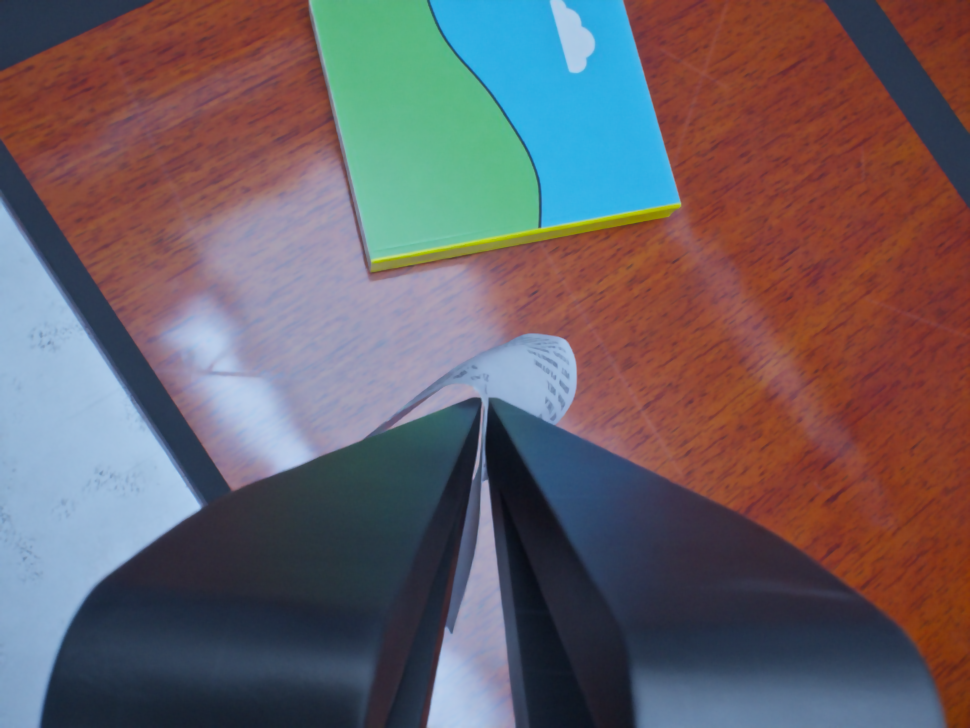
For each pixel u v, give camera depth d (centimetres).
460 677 34.7
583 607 5.7
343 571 5.3
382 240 35.5
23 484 31.3
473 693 34.7
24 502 31.2
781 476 39.3
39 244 34.2
